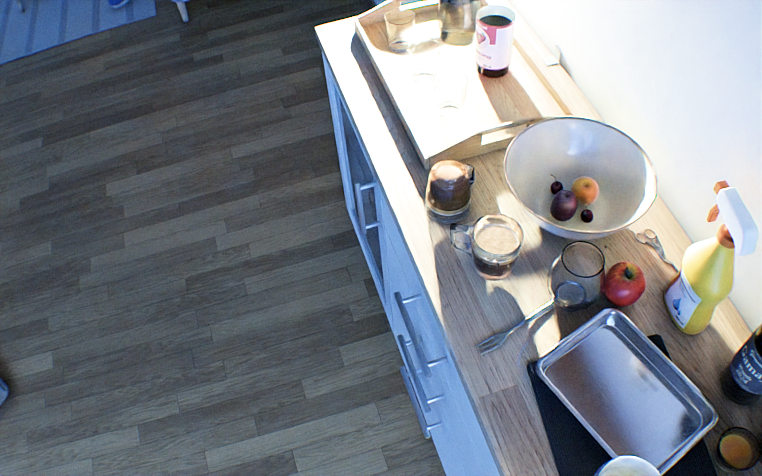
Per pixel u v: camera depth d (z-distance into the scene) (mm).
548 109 1236
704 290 847
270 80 2619
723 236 791
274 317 1957
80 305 2033
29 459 1719
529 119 1151
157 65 2755
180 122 2514
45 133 2560
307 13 2886
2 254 2189
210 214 2218
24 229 2251
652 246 1037
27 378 1881
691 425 846
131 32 2936
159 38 2879
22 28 3077
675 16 907
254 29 2846
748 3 746
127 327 1971
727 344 919
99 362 1902
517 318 981
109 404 1816
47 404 1825
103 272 2106
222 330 1942
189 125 2499
